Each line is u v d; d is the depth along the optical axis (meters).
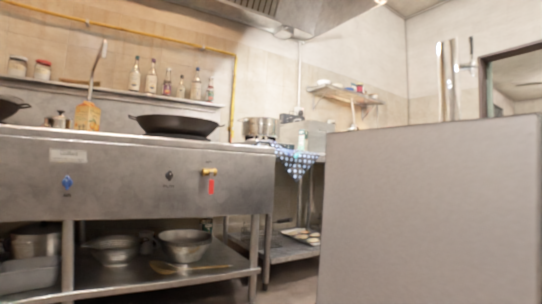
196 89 1.900
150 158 1.059
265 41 2.334
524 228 0.459
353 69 2.940
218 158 1.214
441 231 0.594
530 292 0.446
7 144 0.804
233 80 2.110
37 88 1.408
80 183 0.921
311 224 2.581
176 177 1.114
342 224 0.870
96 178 0.951
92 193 0.943
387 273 0.708
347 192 0.863
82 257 1.282
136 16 1.769
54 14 1.458
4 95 1.344
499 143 0.503
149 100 1.776
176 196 1.113
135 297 1.303
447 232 0.582
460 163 0.569
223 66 2.119
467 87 2.863
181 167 1.126
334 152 0.925
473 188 0.541
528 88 5.644
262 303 1.357
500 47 2.582
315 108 2.618
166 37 1.823
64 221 0.931
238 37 2.195
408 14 3.478
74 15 1.560
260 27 2.285
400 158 0.708
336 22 2.161
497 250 0.492
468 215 0.545
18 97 1.377
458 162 0.573
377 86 3.171
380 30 3.255
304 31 2.344
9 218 0.804
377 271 0.737
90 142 0.941
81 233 1.487
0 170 0.794
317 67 2.643
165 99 1.791
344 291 0.833
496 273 0.489
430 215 0.622
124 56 1.730
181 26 1.942
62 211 0.887
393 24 3.428
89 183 0.938
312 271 1.841
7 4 1.389
